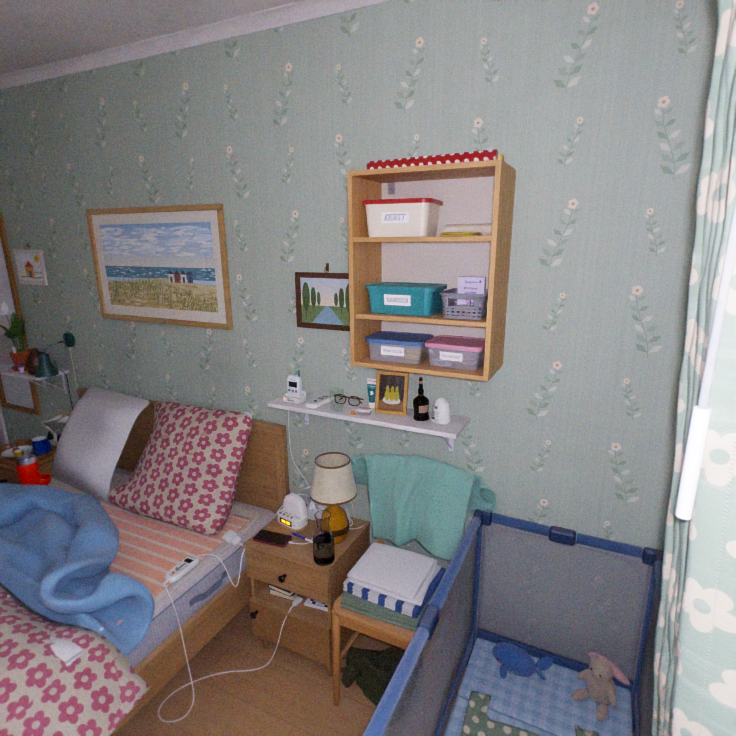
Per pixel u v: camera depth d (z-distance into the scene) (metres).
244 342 2.268
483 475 1.898
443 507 1.916
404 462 1.959
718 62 0.550
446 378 1.869
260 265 2.125
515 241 1.643
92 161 2.418
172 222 2.273
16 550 1.916
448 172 1.523
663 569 0.714
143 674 1.654
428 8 1.592
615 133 1.451
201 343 2.389
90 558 1.655
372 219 1.632
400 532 1.979
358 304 1.732
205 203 2.175
